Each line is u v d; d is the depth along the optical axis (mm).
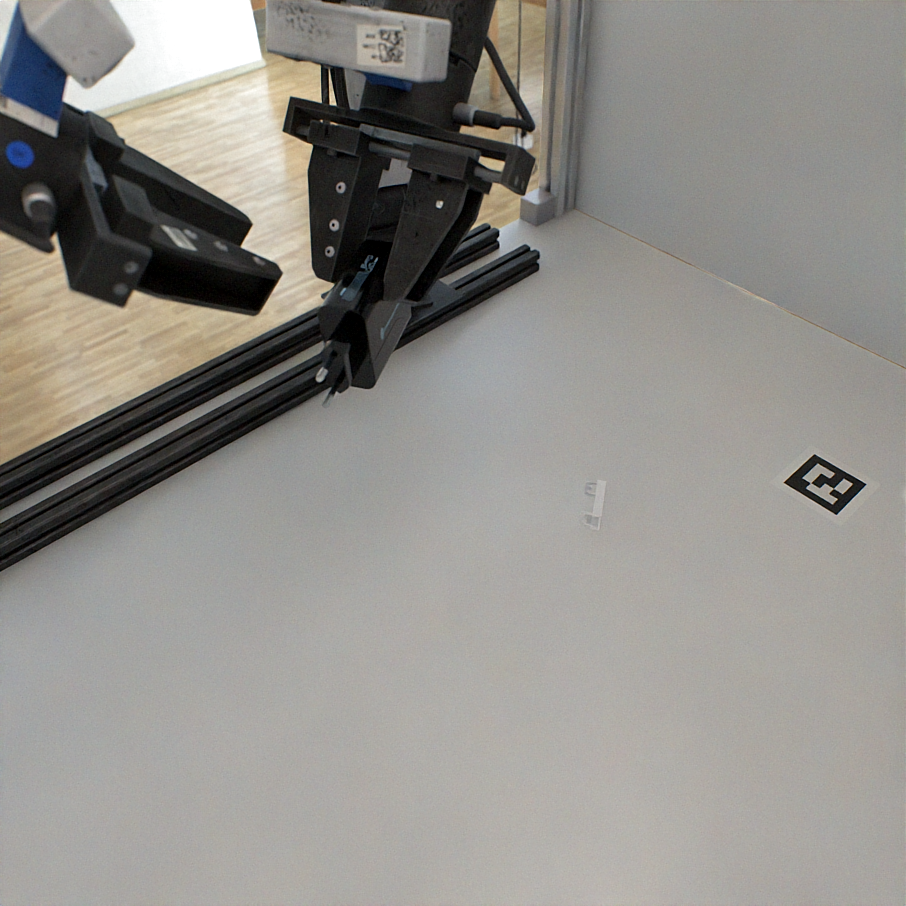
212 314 2510
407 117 400
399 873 532
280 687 632
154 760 594
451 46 393
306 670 641
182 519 761
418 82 350
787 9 774
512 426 832
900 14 701
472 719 606
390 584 697
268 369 915
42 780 587
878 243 823
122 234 299
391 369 907
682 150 952
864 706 600
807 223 874
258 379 904
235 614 682
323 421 850
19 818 568
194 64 3796
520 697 617
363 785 574
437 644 653
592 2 945
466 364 907
